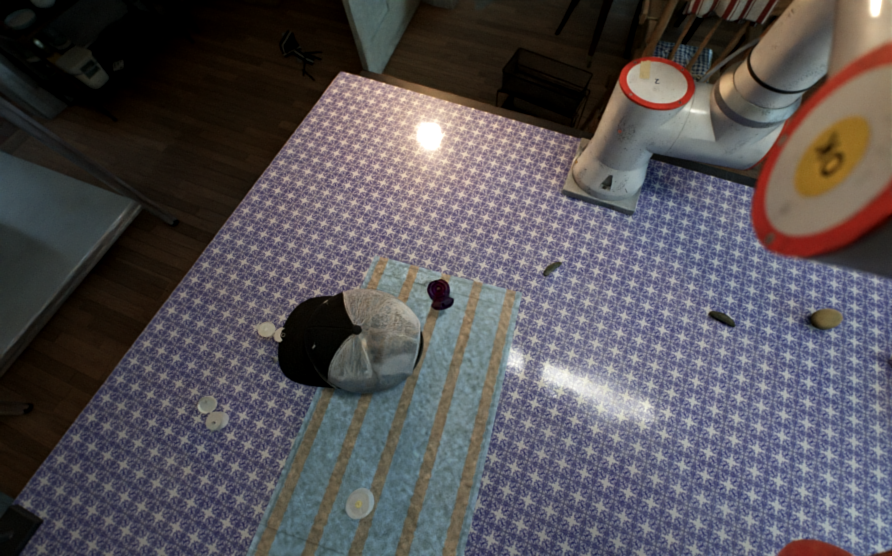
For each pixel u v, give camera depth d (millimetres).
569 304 651
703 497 531
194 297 676
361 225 727
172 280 1653
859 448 549
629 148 600
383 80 889
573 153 782
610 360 610
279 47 2192
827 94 142
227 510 541
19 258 1450
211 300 673
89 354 1530
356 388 550
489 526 524
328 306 543
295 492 544
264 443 576
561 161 774
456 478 545
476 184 758
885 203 108
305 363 603
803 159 145
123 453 576
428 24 2299
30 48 1648
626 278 667
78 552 526
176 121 2035
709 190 736
